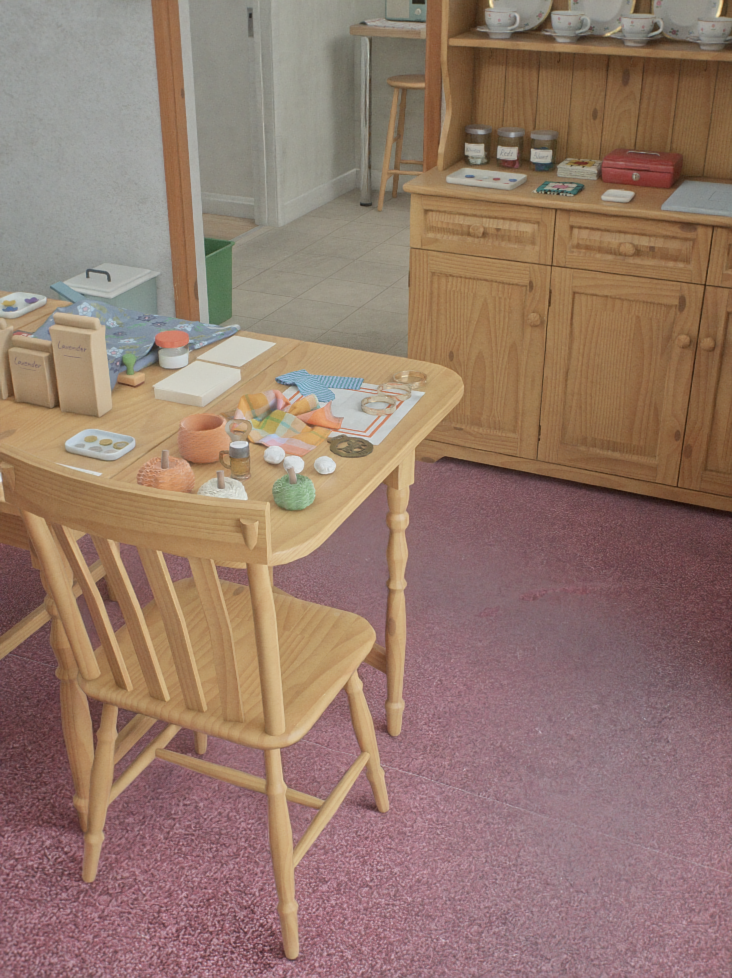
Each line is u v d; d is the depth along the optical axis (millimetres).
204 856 2256
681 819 2346
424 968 2030
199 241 4367
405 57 6464
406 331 4782
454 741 2550
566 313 3330
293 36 5924
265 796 2400
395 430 2165
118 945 2073
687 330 3208
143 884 2195
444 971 2025
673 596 3055
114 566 1751
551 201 3195
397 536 2332
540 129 3553
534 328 3388
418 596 3052
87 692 1987
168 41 3968
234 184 6260
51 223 4499
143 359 2409
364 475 2006
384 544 3285
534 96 3520
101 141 4253
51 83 4238
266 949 2065
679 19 3254
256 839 2295
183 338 2399
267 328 4811
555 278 3300
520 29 3338
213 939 2084
